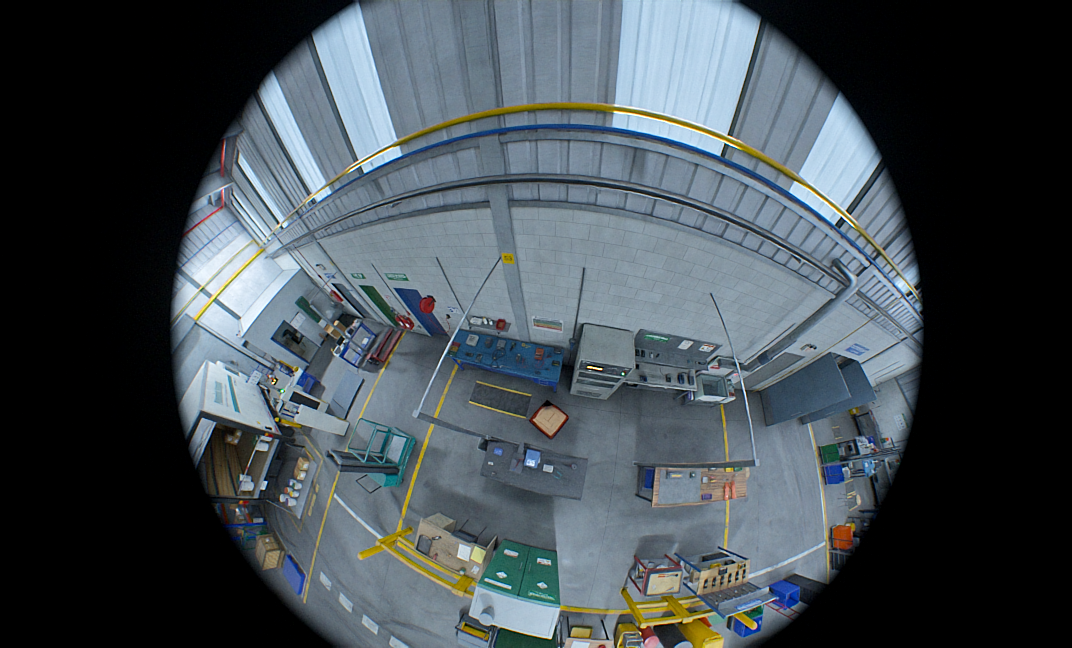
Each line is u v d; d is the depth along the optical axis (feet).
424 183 5.594
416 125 3.686
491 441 9.927
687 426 12.194
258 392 8.801
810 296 4.475
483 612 2.822
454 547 6.406
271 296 10.349
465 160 4.853
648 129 3.379
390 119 3.536
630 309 9.143
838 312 3.960
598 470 11.089
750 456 9.604
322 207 6.303
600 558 7.399
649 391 14.228
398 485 9.258
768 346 8.009
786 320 6.092
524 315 11.262
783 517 5.522
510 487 10.543
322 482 8.205
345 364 15.758
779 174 2.417
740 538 5.984
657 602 4.223
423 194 5.052
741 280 5.779
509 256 7.968
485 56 2.086
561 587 6.279
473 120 3.767
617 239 6.404
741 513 7.146
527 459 8.973
